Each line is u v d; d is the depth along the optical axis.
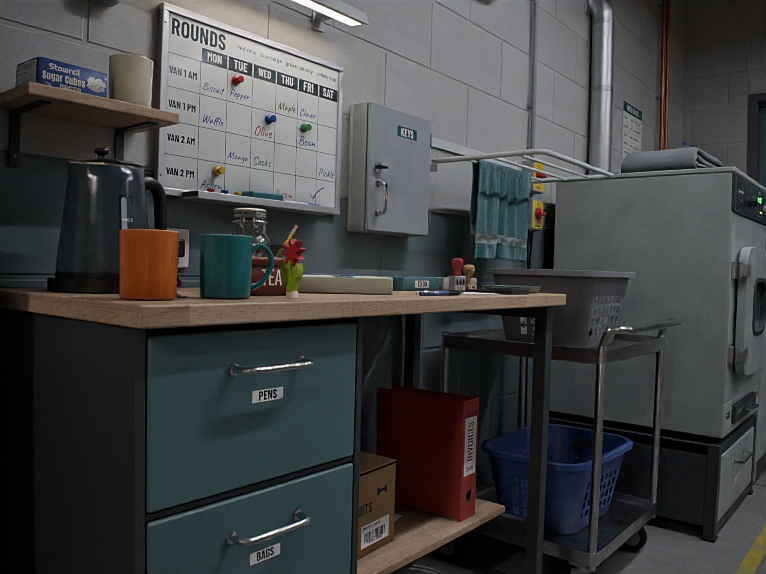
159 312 0.815
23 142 1.165
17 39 1.147
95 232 1.048
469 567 2.064
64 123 1.221
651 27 3.777
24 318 1.039
